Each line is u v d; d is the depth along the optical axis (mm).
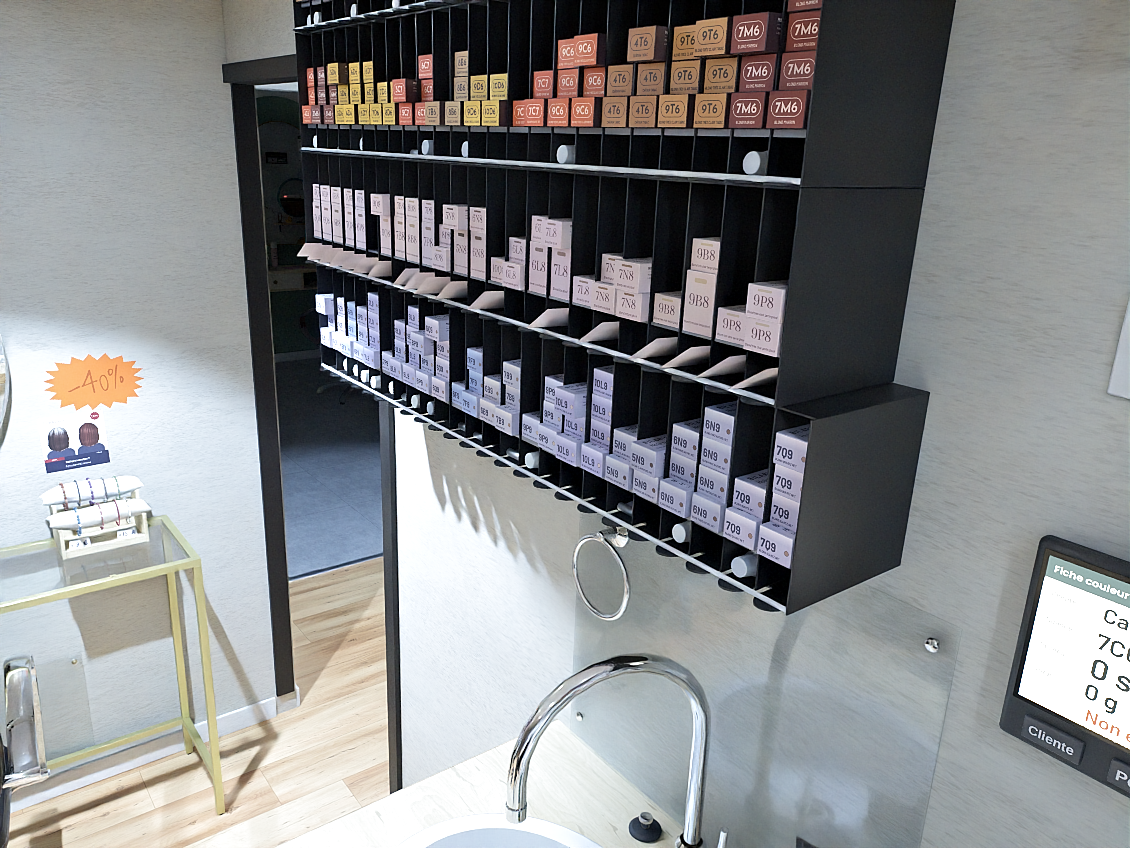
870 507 840
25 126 2059
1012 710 806
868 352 838
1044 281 753
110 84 2140
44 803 2488
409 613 1918
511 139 1050
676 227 887
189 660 2660
